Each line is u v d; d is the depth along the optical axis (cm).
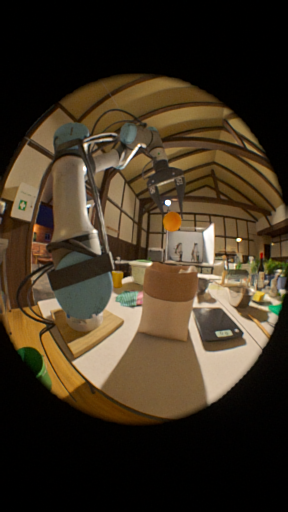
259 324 9.9
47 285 165.4
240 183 266.3
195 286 21.6
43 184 88.2
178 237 307.3
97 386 6.8
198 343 17.4
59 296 8.4
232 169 248.2
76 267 9.6
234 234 417.1
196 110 100.6
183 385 7.3
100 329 21.1
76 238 10.8
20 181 46.9
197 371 9.4
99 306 11.5
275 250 200.8
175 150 259.5
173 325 19.5
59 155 8.5
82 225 12.2
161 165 25.5
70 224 10.9
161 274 21.7
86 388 25.2
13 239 54.1
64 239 9.9
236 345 10.4
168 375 10.3
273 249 223.0
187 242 295.0
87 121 108.1
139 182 386.1
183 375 9.5
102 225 11.4
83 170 13.1
